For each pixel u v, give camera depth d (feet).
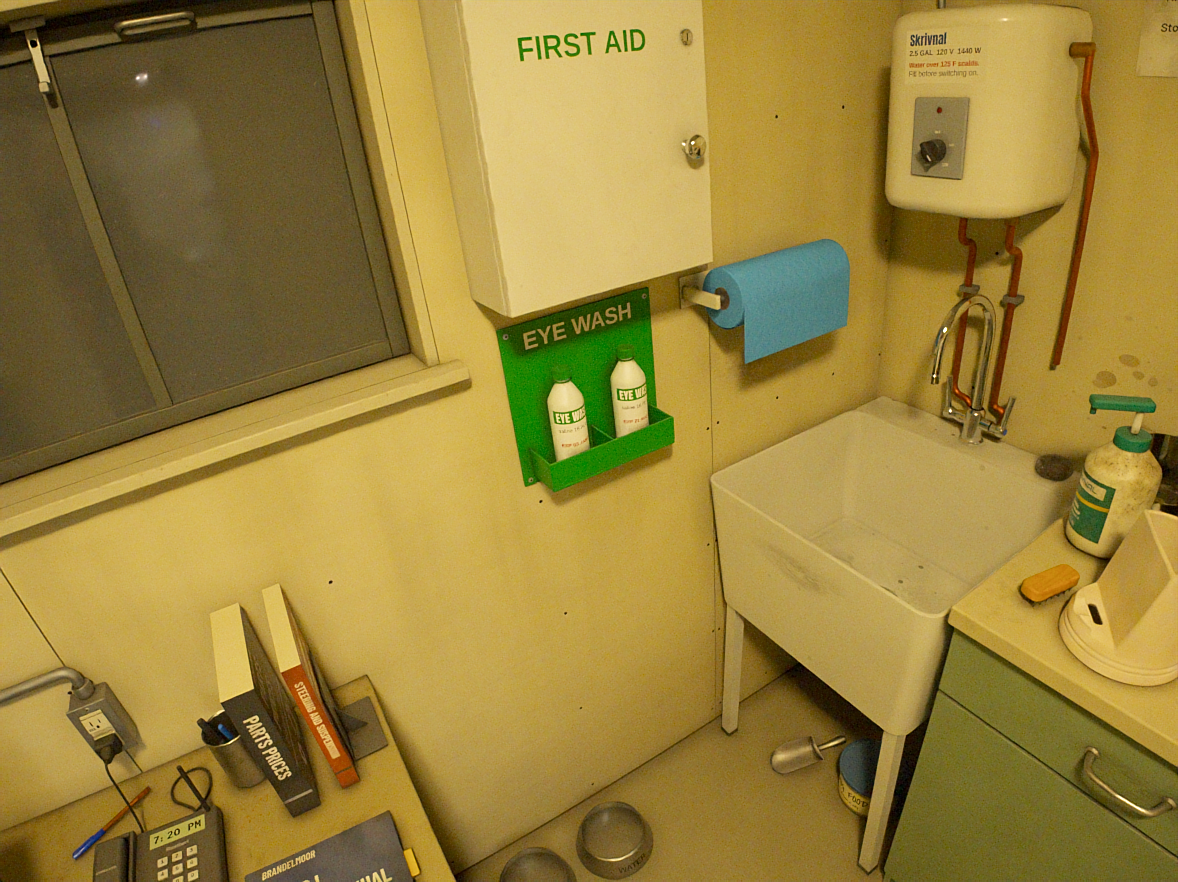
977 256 4.317
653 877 4.819
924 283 4.753
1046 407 4.231
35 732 2.879
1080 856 2.838
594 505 4.271
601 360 3.857
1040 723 2.867
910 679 3.528
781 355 4.688
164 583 3.003
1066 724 2.741
